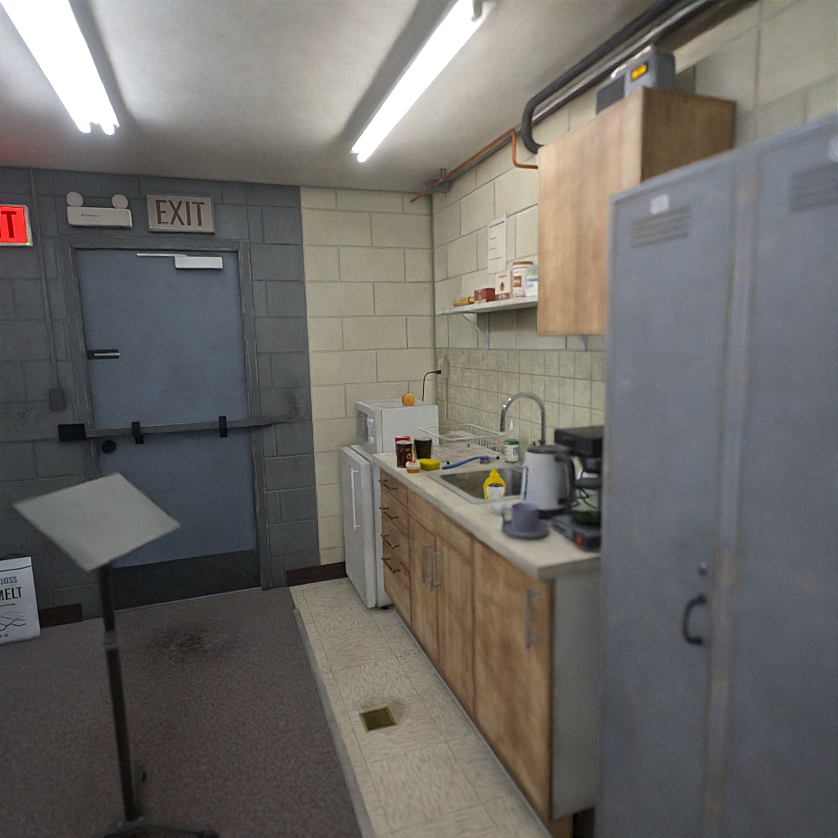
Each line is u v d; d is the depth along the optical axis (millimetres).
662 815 1301
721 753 1128
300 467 3429
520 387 2650
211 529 3326
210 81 1918
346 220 3337
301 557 3502
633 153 1436
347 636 2884
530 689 1609
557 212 1761
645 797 1352
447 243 3332
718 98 1470
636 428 1288
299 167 2889
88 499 1589
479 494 2519
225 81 1921
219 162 2776
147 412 3131
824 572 906
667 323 1178
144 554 3219
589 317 1651
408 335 3555
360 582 3190
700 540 1138
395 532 2773
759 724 1040
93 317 2986
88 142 2459
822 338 882
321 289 3338
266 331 3262
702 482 1123
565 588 1490
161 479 3199
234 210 3125
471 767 1983
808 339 903
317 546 3532
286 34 1638
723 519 1082
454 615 2117
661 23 1632
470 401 3183
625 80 1619
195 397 3205
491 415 2951
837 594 889
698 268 1094
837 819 916
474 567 1913
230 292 3198
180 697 2419
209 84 1940
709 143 1478
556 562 1475
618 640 1404
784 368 944
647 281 1223
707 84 1570
